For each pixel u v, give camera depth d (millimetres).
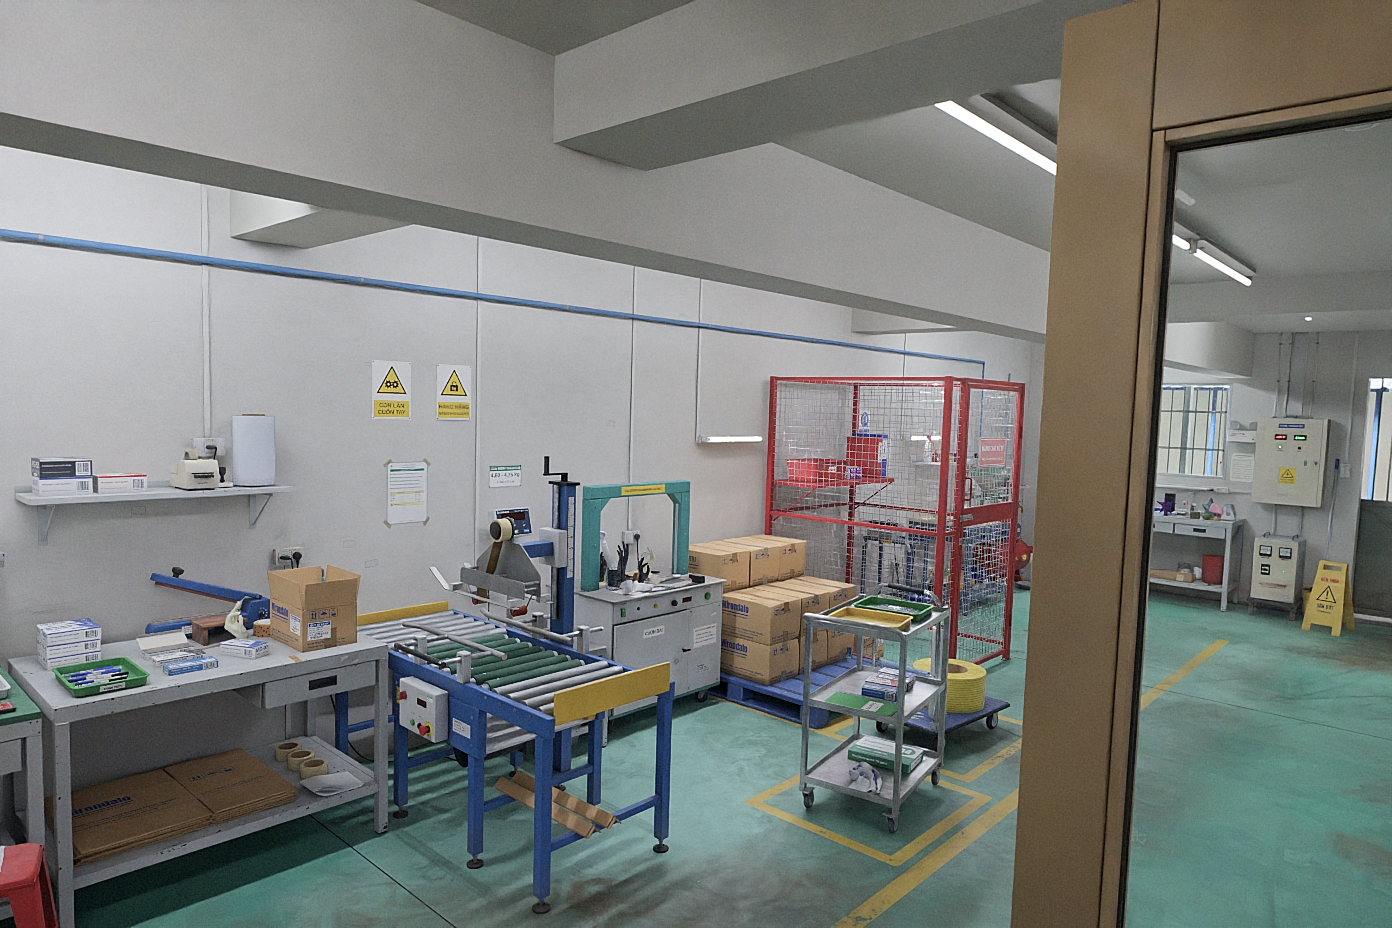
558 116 2160
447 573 4502
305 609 3336
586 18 1943
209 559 3658
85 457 3207
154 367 3457
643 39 1951
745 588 5609
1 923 2874
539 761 2987
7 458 3137
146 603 3497
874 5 1556
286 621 3428
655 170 2440
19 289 3127
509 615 4667
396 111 1871
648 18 1934
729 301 5967
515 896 3119
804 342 6638
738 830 3655
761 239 2804
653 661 4750
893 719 3610
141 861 2898
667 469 5641
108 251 3316
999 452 5968
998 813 3883
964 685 4718
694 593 4983
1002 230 4038
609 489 4768
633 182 2383
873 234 3289
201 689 2992
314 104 1744
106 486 3217
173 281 3484
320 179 1763
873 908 3111
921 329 6734
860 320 7034
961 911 3109
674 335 5598
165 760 3590
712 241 2634
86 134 1498
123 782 3337
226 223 3611
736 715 5021
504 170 2079
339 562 4073
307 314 3881
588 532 4691
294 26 1705
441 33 1934
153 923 2898
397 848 3427
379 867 3285
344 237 3558
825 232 3060
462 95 1983
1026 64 1602
